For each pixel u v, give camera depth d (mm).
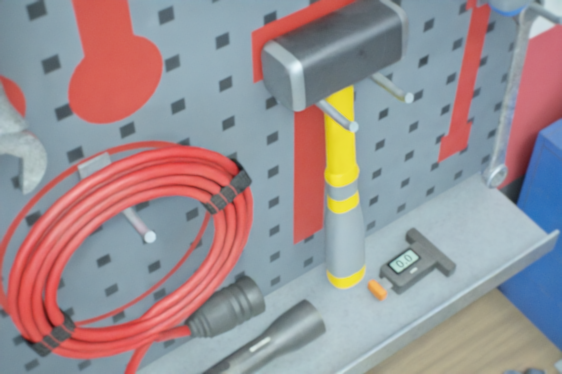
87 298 672
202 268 631
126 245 659
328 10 623
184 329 676
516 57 722
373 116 744
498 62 809
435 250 847
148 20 532
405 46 625
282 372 781
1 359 658
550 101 1005
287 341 767
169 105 590
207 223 702
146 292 713
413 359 1108
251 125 655
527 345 1120
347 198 701
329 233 726
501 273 837
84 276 653
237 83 616
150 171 546
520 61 729
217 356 791
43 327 566
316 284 840
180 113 601
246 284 694
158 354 785
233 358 758
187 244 704
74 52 514
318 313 777
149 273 699
